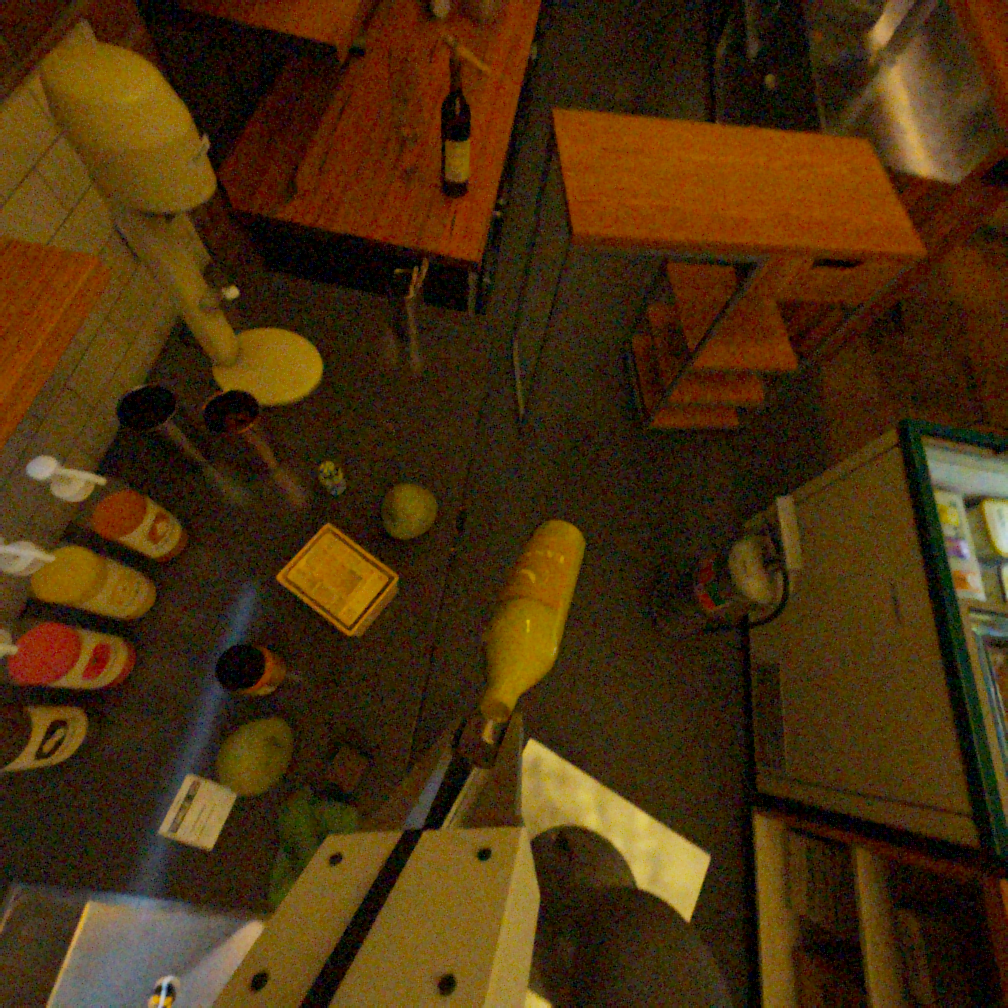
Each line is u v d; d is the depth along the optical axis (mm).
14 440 771
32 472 626
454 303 1436
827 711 1403
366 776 813
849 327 2364
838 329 1684
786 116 2108
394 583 840
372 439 1046
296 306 1150
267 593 901
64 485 675
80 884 715
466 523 1956
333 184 1287
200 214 1129
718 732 1782
